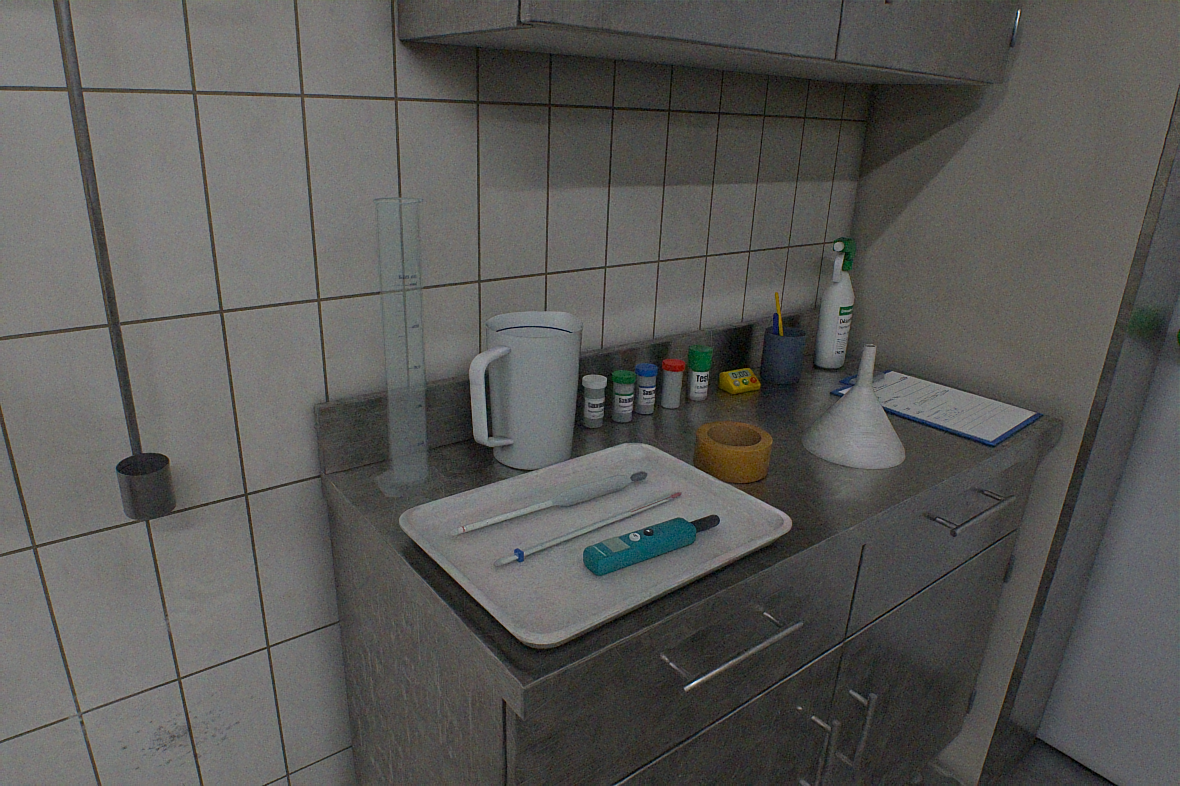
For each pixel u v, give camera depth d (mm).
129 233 829
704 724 934
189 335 900
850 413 1152
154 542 946
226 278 906
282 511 1041
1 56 714
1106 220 1262
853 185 1614
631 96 1189
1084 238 1294
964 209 1450
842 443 1144
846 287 1520
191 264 877
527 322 1128
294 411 1009
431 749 922
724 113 1322
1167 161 1177
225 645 1048
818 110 1472
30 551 861
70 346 826
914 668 1324
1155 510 1515
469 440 1170
